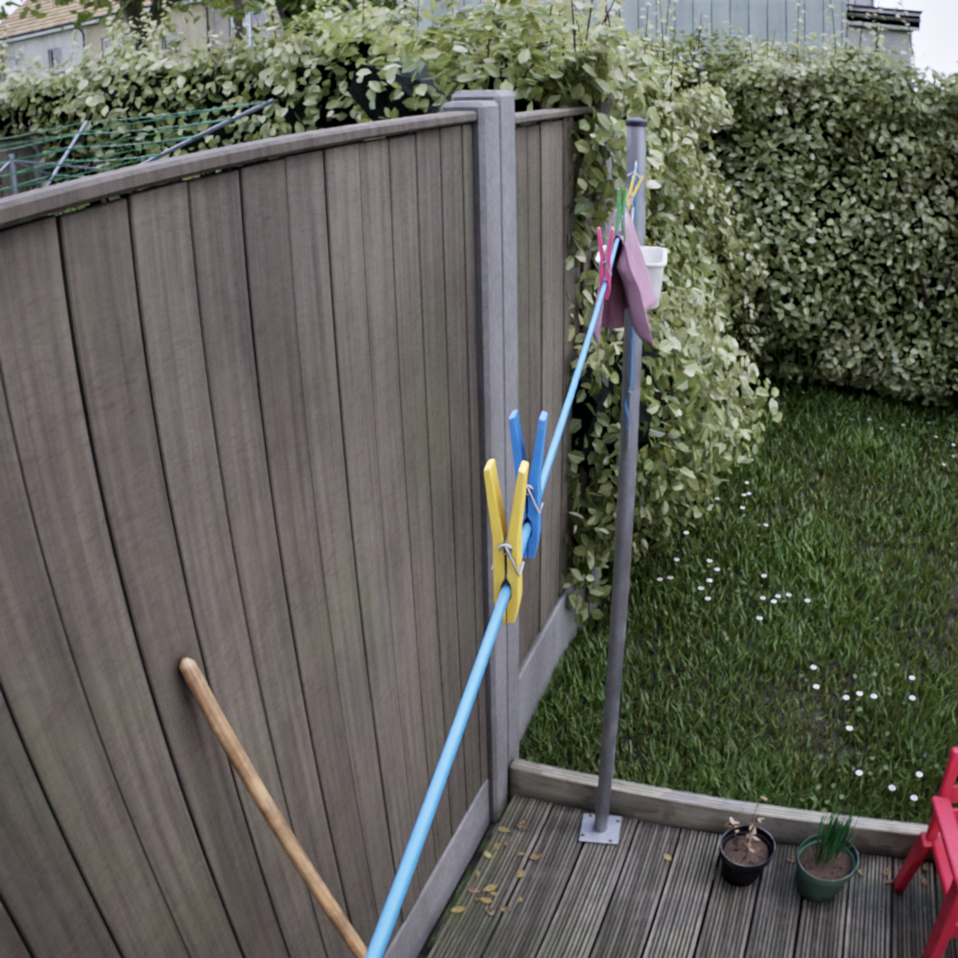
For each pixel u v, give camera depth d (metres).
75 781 0.840
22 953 0.764
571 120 2.373
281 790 1.278
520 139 2.007
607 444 2.918
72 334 0.800
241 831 1.175
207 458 1.034
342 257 1.276
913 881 2.001
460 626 1.964
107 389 0.853
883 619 3.143
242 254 1.045
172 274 0.925
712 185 4.147
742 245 4.491
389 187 1.385
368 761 1.579
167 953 1.004
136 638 0.944
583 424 2.767
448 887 2.120
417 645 1.746
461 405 1.804
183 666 1.003
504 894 2.105
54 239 0.751
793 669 2.967
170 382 0.950
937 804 1.786
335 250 1.254
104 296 0.829
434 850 2.001
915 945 1.816
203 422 1.018
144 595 0.945
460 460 1.837
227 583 1.101
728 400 3.323
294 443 1.220
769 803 2.322
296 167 1.126
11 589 0.746
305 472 1.258
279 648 1.242
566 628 3.029
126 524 0.905
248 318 1.078
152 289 0.897
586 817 2.346
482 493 1.977
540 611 2.703
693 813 2.261
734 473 4.378
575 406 2.753
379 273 1.397
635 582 3.526
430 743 1.879
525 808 2.397
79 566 0.842
